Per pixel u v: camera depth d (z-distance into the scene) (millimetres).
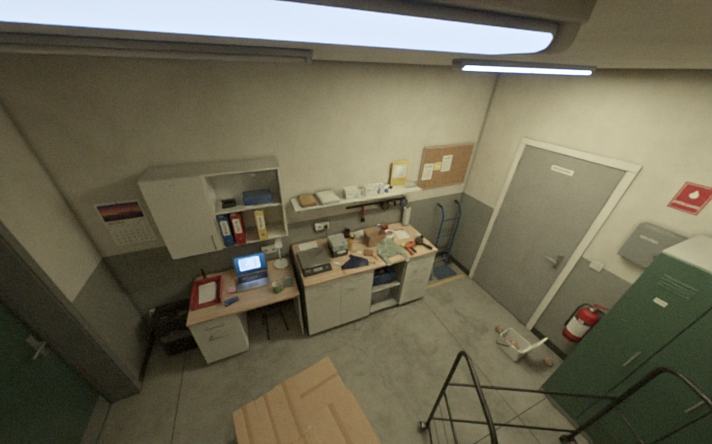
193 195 1919
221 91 1908
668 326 1530
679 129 1699
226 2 133
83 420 1922
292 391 1927
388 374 2526
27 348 1610
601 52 760
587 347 1962
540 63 1471
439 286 3585
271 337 2839
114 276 2285
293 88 2085
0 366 1440
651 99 1791
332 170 2607
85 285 1915
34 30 642
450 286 3591
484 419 2219
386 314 3149
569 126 2271
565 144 2324
